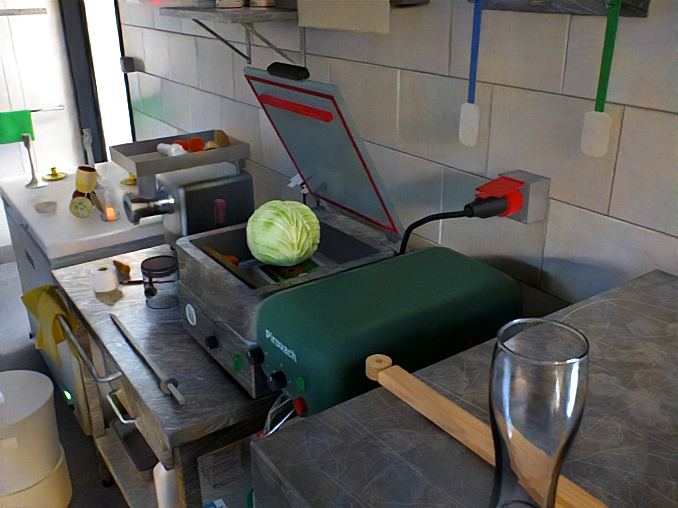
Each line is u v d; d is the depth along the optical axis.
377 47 1.630
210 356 1.627
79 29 4.041
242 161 2.384
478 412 0.740
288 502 0.648
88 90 4.180
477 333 1.160
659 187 1.109
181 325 1.772
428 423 0.723
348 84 1.765
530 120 1.297
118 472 2.163
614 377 0.801
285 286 1.388
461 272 1.228
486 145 1.408
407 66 1.556
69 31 4.012
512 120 1.334
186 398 1.467
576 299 1.306
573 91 1.202
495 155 1.393
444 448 0.685
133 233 2.441
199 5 2.010
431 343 1.097
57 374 2.874
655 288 1.022
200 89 2.581
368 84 1.694
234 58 2.275
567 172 1.254
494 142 1.387
